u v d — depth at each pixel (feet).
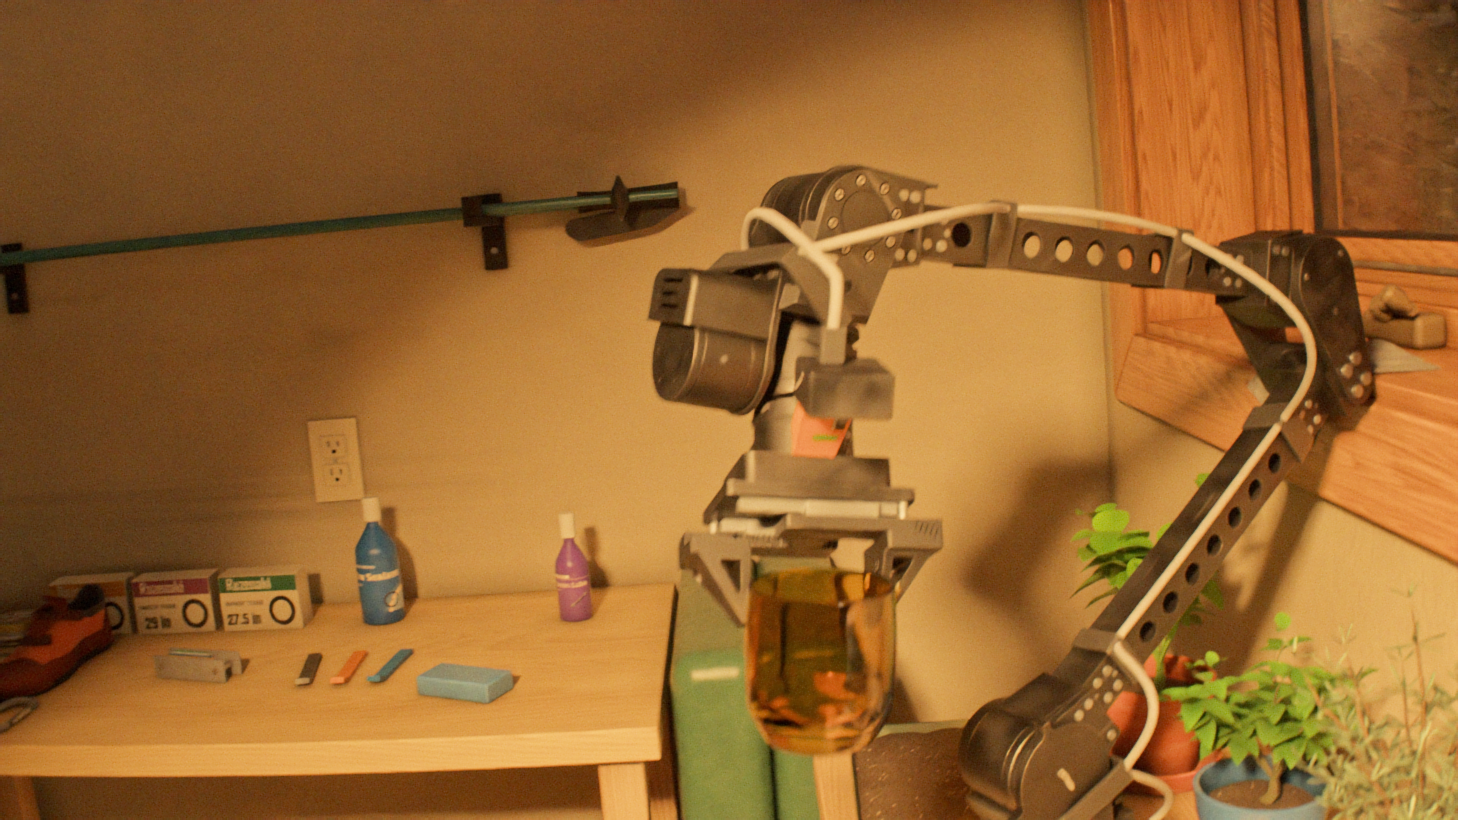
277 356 5.790
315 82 5.670
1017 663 5.741
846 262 2.348
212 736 4.258
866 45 5.532
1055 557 5.688
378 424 5.793
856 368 2.035
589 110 5.619
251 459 5.840
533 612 5.478
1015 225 2.600
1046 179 5.542
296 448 5.824
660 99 5.599
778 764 4.299
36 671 4.757
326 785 5.967
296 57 5.664
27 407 5.879
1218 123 4.844
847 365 2.057
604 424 5.739
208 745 4.184
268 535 5.868
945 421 5.660
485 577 5.831
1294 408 2.873
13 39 5.724
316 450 5.803
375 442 5.801
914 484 5.692
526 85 5.623
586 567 5.306
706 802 4.277
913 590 5.735
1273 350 3.118
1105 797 2.641
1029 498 5.671
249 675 4.890
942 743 3.836
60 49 5.717
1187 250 2.766
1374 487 3.028
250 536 5.874
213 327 5.794
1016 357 5.618
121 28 5.693
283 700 4.585
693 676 4.251
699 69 5.579
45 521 5.925
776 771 4.329
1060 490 5.660
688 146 5.611
